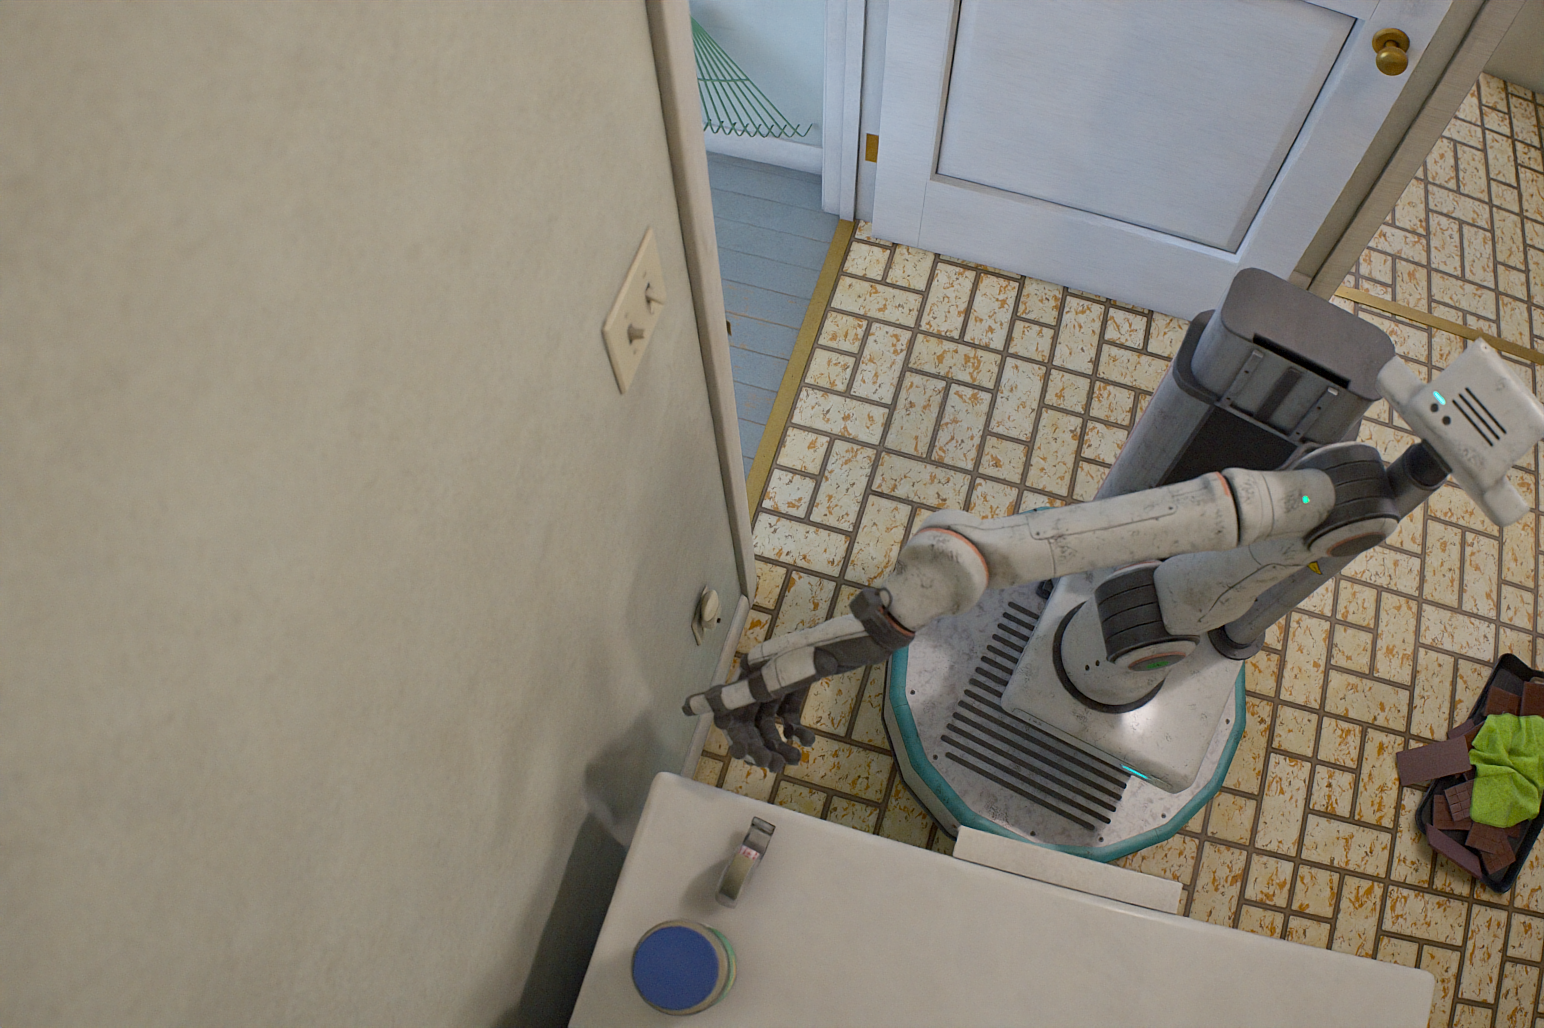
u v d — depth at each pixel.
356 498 0.586
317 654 0.584
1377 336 1.064
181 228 0.387
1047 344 2.365
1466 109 2.661
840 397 2.325
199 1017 0.526
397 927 0.793
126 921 0.448
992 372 2.340
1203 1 1.602
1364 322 1.071
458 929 0.939
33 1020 0.386
